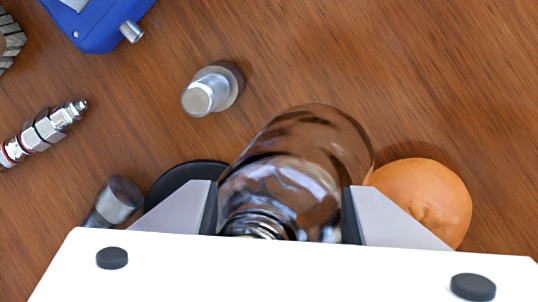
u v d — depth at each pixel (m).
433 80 0.372
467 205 0.348
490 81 0.359
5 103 0.508
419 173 0.352
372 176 0.374
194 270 0.114
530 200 0.364
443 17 0.363
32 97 0.495
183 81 0.439
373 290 0.103
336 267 0.110
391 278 0.105
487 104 0.363
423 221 0.344
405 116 0.383
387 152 0.392
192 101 0.373
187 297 0.106
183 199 0.175
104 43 0.431
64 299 0.109
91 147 0.482
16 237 0.533
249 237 0.165
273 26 0.404
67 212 0.505
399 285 0.103
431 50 0.369
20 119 0.505
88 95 0.473
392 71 0.380
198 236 0.125
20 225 0.529
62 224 0.510
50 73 0.484
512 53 0.352
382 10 0.375
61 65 0.478
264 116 0.420
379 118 0.389
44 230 0.519
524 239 0.370
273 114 0.417
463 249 0.385
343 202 0.171
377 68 0.383
